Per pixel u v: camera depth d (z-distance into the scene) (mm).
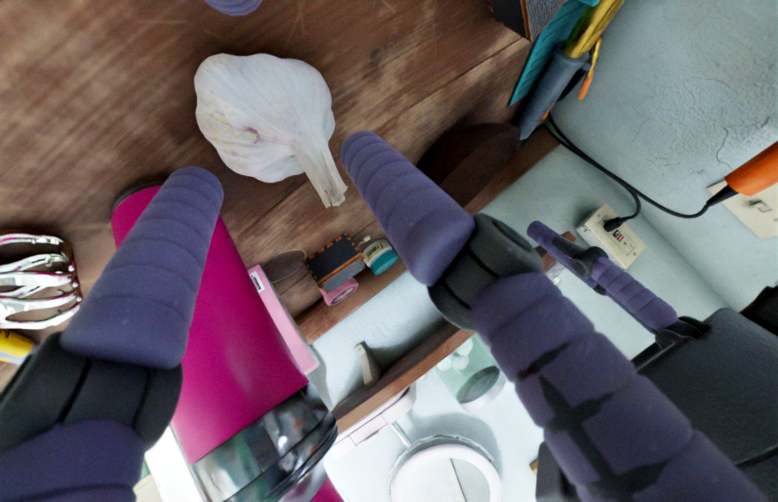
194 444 60
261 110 74
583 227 412
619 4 162
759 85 206
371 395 293
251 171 88
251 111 73
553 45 225
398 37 122
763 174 185
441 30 135
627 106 337
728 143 256
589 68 216
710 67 231
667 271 392
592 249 123
